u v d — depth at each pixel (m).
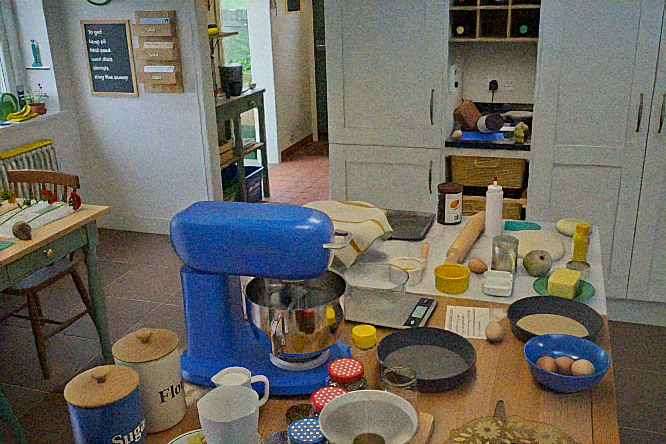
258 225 1.233
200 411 0.885
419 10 3.159
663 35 2.858
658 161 3.031
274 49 6.238
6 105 4.280
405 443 0.904
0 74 4.448
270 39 6.162
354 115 3.438
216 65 5.262
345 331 1.527
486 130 3.328
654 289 3.228
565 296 1.620
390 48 3.263
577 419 1.199
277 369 1.319
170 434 1.195
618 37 2.924
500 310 1.597
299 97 6.978
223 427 0.866
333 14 3.292
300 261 1.231
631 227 3.167
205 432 0.891
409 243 2.023
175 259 4.344
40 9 4.340
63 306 3.748
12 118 4.227
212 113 4.432
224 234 1.252
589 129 3.089
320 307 1.236
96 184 4.858
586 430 1.169
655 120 2.979
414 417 0.958
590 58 2.988
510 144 3.222
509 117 3.727
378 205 3.562
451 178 3.447
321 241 1.225
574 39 2.983
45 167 4.403
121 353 1.165
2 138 4.104
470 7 3.093
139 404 1.090
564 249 1.891
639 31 2.883
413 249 1.977
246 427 0.880
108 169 4.778
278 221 1.229
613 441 1.139
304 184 5.866
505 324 1.534
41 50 4.444
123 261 4.340
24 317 3.251
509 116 3.596
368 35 3.277
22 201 3.127
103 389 1.058
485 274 1.747
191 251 1.286
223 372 1.220
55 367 3.144
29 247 2.572
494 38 3.105
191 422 1.226
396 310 1.577
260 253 1.243
